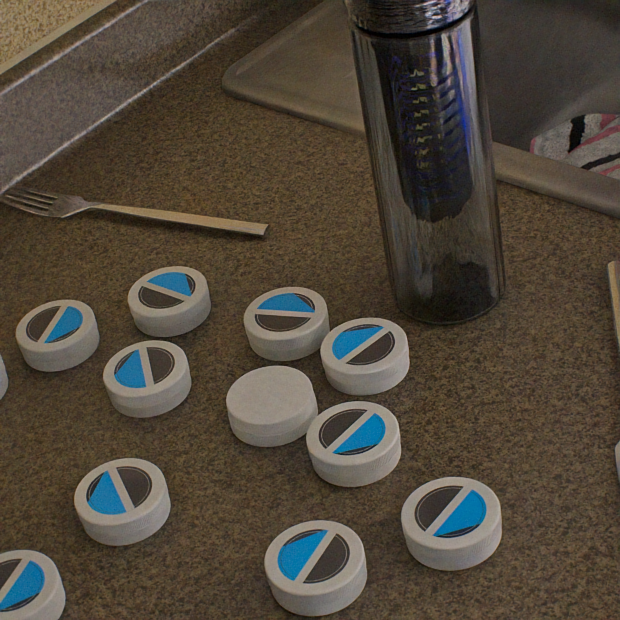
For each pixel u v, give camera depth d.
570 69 1.380
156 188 1.085
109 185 1.098
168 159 1.113
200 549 0.808
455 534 0.764
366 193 1.040
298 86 1.153
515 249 0.967
